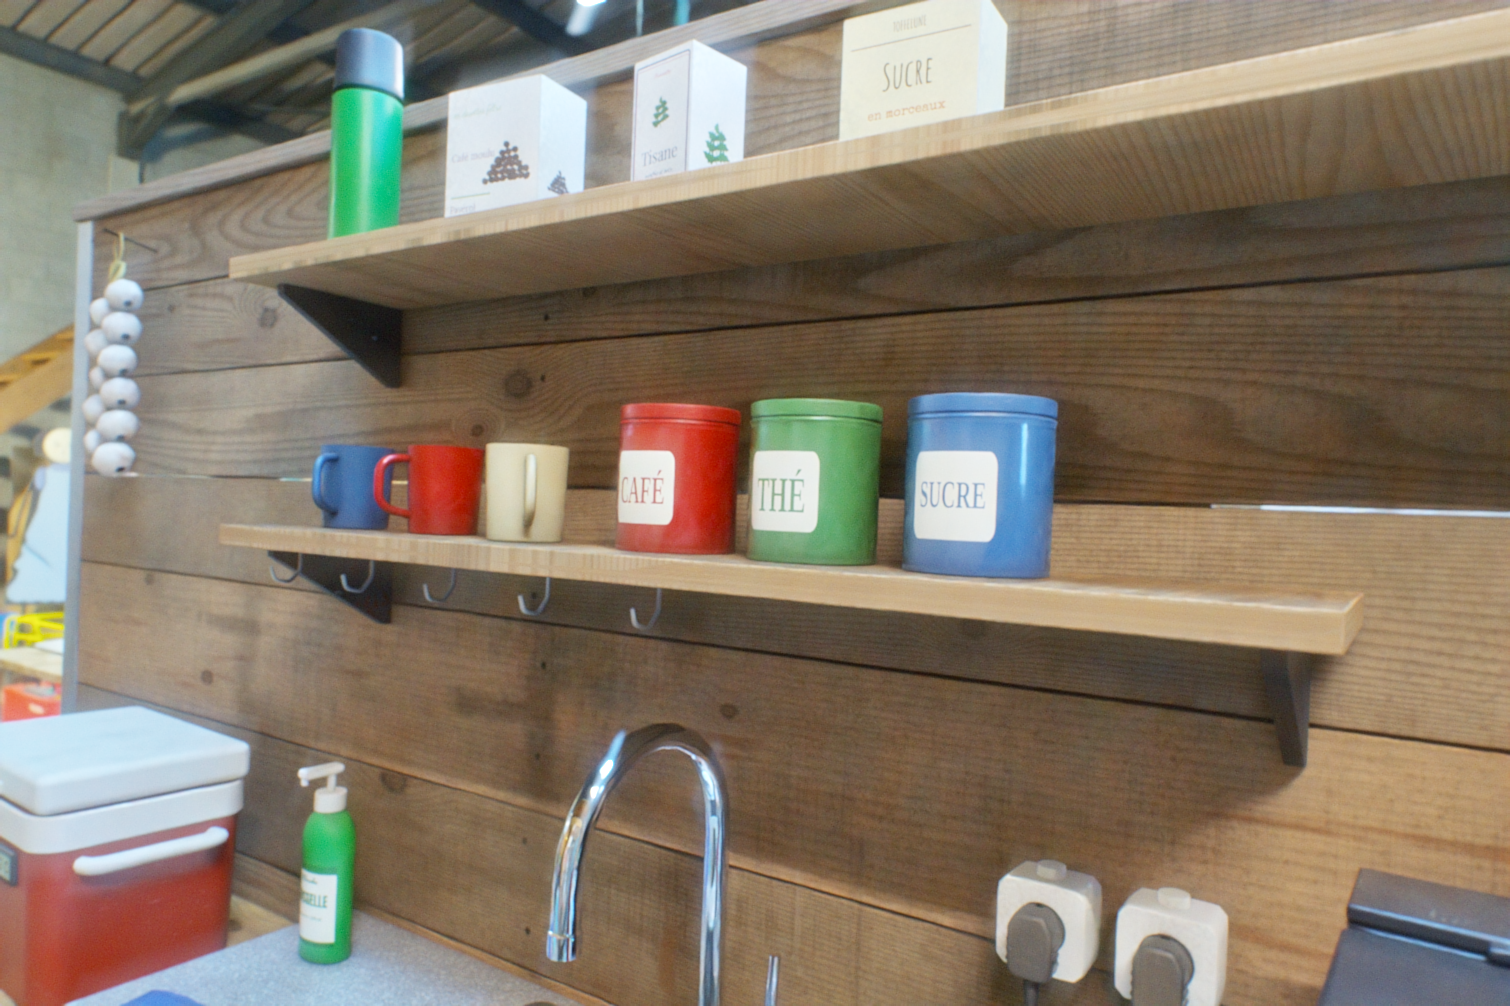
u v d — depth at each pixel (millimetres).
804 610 935
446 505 1034
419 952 1183
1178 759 754
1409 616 674
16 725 1306
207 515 1523
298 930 1230
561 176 990
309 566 1175
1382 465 684
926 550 700
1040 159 651
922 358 874
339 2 7641
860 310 910
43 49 7685
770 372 962
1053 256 813
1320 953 700
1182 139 609
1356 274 697
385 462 1027
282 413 1417
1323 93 537
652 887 1031
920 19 739
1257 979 722
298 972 1123
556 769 1111
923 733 869
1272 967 717
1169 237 764
